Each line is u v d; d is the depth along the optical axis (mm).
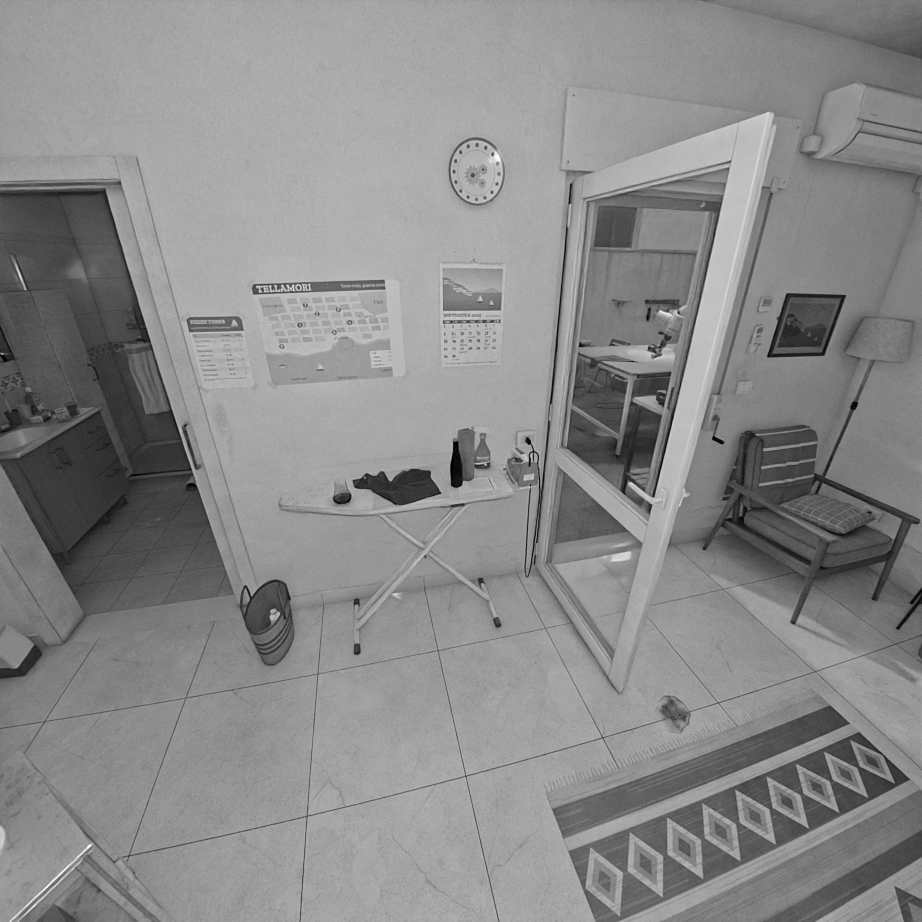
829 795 1438
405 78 1410
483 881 1255
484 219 1676
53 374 2873
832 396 2613
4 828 797
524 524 2448
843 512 2225
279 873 1265
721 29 1559
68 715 1714
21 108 1198
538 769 1559
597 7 1441
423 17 1345
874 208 2080
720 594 2402
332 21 1295
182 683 1876
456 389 1974
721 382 2301
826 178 1944
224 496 1917
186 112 1309
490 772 1550
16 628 1960
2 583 1844
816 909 1158
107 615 2240
